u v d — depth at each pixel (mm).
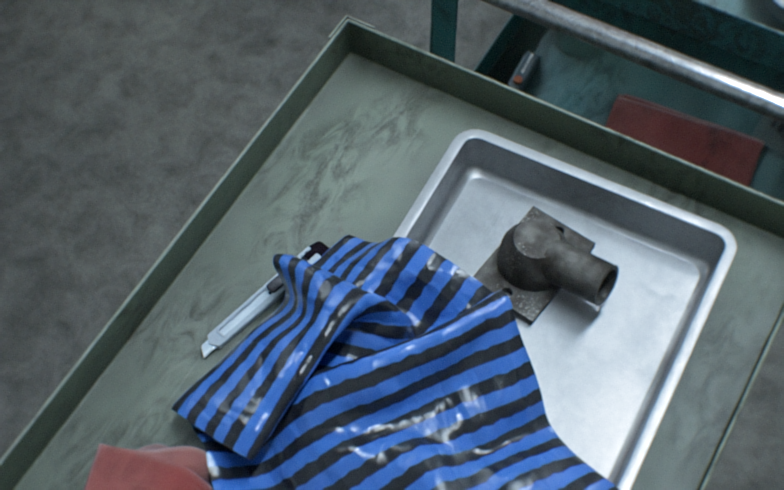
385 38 1101
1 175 2085
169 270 999
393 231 1040
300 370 888
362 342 933
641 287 1007
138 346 983
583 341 981
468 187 1059
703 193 1042
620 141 1045
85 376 947
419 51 1091
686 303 999
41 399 1866
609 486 880
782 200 1475
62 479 924
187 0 2293
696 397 958
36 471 928
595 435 938
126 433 944
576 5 1242
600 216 1038
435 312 954
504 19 2265
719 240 992
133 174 2085
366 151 1084
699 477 923
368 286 953
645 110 1537
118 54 2224
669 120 1528
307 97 1100
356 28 1111
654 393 952
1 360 1901
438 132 1094
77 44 2237
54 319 1938
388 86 1122
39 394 1870
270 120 1051
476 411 909
